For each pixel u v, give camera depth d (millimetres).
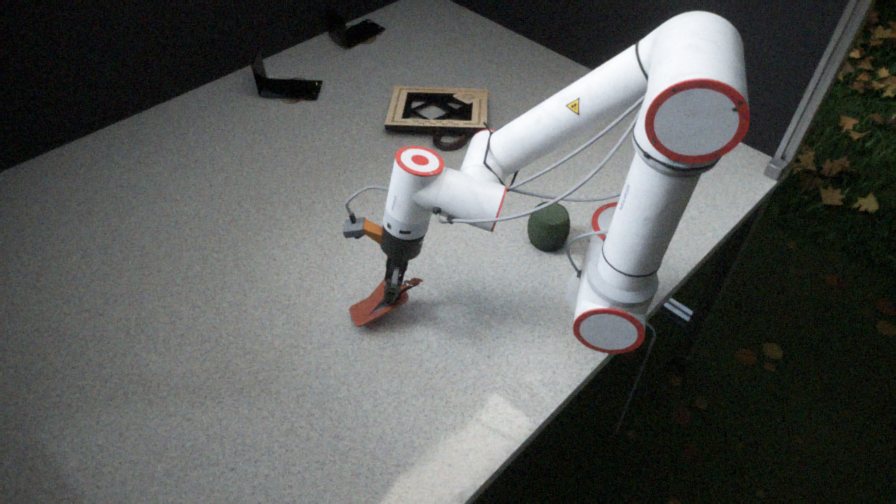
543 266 1391
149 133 1655
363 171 1582
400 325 1275
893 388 2218
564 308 1316
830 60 1418
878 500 1955
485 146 1110
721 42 796
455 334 1264
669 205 894
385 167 1594
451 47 1981
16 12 1394
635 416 2115
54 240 1399
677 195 881
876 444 2077
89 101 1602
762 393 2188
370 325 1273
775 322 2391
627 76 939
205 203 1490
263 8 1816
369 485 1059
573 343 1259
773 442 2069
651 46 905
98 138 1635
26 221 1435
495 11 2064
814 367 2265
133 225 1436
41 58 1475
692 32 814
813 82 1457
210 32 1738
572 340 1263
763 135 1649
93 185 1519
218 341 1238
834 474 2005
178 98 1760
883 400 2185
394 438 1115
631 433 2074
